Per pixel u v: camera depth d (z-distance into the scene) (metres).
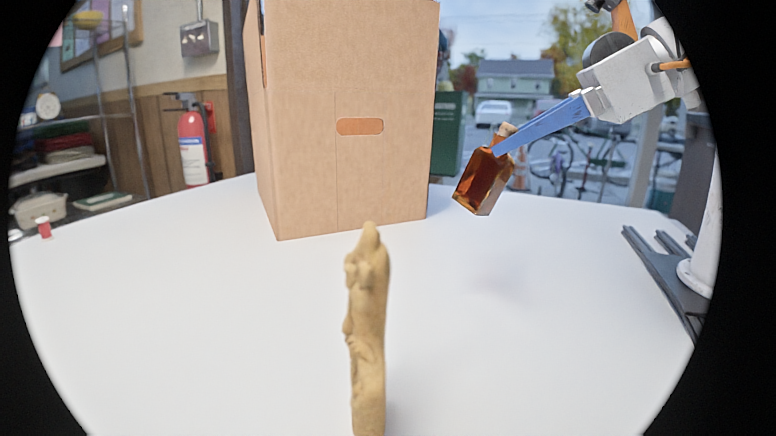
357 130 0.931
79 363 0.250
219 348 0.290
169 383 0.245
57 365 0.240
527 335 0.309
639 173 2.154
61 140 1.314
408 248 0.511
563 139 4.132
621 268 0.437
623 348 0.279
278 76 0.455
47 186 2.222
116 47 1.263
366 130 0.876
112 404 0.215
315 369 0.270
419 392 0.247
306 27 0.445
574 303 0.359
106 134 1.435
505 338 0.306
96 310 0.331
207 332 0.311
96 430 0.187
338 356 0.286
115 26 1.175
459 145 4.384
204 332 0.311
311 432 0.212
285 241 0.535
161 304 0.353
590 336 0.301
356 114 0.521
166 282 0.400
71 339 0.279
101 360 0.259
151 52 1.193
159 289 0.383
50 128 1.245
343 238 0.548
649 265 0.427
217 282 0.405
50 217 1.073
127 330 0.304
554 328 0.317
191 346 0.290
